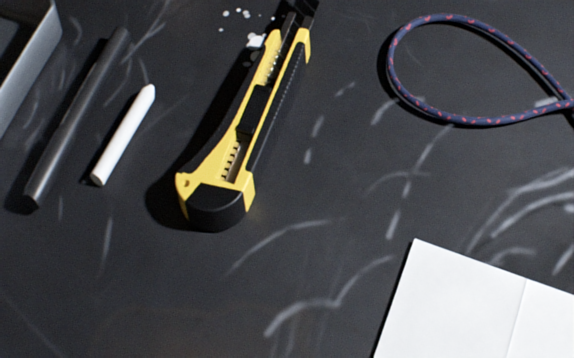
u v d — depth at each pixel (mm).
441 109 652
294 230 597
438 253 589
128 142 627
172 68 662
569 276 588
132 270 576
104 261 578
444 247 596
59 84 651
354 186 616
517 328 565
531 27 696
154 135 631
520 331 564
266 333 559
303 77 662
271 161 624
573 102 645
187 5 694
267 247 590
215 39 677
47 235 585
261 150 602
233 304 568
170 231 592
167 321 559
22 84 633
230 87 655
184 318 561
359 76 664
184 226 595
